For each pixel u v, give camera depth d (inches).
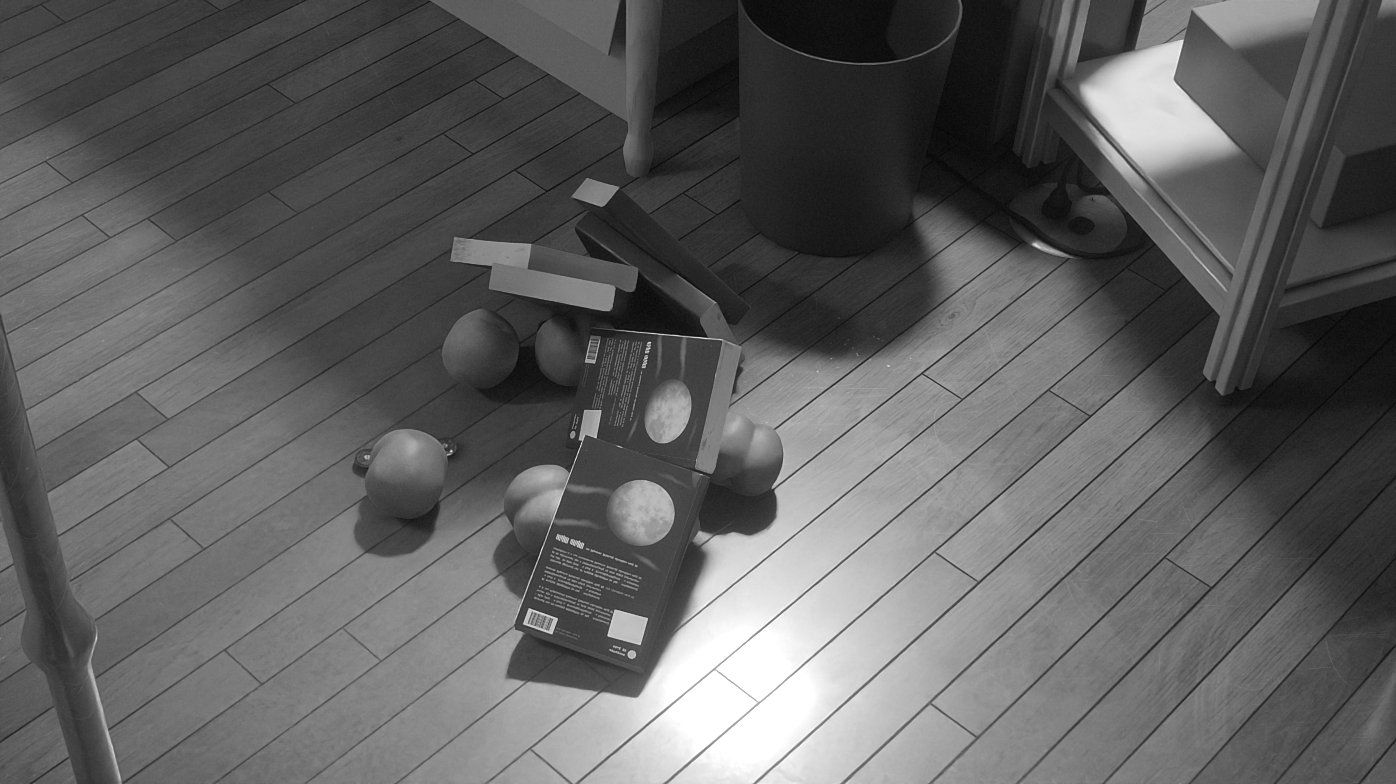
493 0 101.98
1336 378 88.55
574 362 83.62
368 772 71.17
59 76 99.62
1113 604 78.53
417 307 88.78
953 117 97.73
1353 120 85.64
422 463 78.18
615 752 72.37
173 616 75.71
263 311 88.08
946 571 79.32
